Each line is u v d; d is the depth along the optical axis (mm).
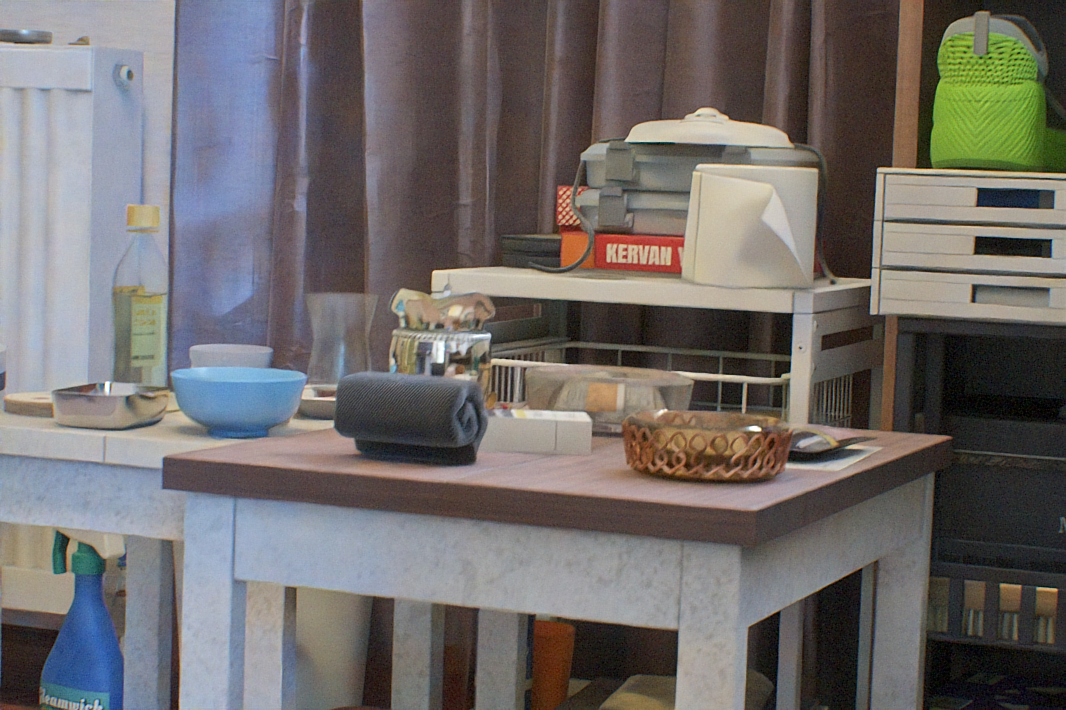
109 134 2428
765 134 2009
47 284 2431
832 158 2121
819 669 2160
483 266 2371
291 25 2346
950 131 1823
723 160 1978
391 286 2314
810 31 2148
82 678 2201
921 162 1960
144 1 2523
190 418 1746
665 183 2014
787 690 1869
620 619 1364
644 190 2031
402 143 2314
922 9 1931
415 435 1454
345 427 1474
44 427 1765
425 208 2334
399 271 2317
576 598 1374
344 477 1414
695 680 1346
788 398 1893
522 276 1935
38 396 1870
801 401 1849
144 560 2043
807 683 2156
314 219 2356
